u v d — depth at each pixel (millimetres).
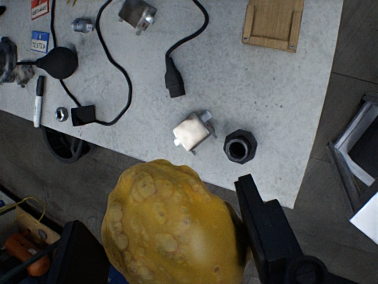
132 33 447
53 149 1719
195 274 87
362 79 963
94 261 105
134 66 462
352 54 957
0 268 1833
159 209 95
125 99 488
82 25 458
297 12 310
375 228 465
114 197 110
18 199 2457
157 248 89
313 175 1157
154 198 98
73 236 98
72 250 92
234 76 389
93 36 487
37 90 577
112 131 521
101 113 523
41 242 2121
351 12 912
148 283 94
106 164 1721
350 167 950
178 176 113
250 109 391
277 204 90
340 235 1154
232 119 407
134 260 91
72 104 556
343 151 941
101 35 478
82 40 502
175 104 445
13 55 608
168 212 95
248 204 85
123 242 95
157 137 477
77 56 518
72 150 1611
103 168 1742
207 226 93
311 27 322
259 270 81
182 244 89
